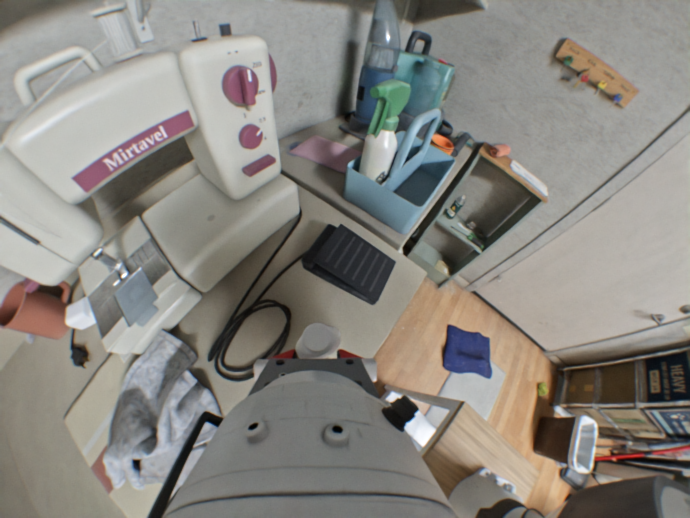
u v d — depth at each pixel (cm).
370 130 27.6
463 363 116.9
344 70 49.6
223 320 26.1
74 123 6.2
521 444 95.6
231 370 22.9
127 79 7.6
